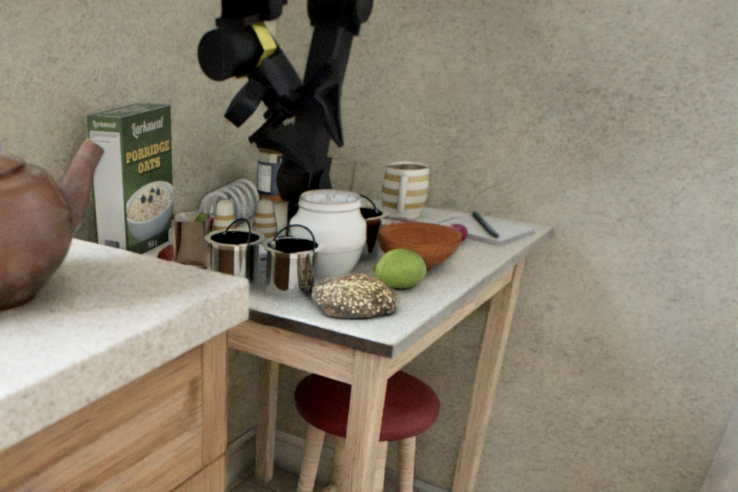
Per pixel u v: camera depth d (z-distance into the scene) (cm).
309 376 147.1
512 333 148.7
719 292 123.8
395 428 130.8
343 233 105.8
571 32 122.2
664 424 137.6
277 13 98.5
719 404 130.6
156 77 132.6
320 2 115.1
